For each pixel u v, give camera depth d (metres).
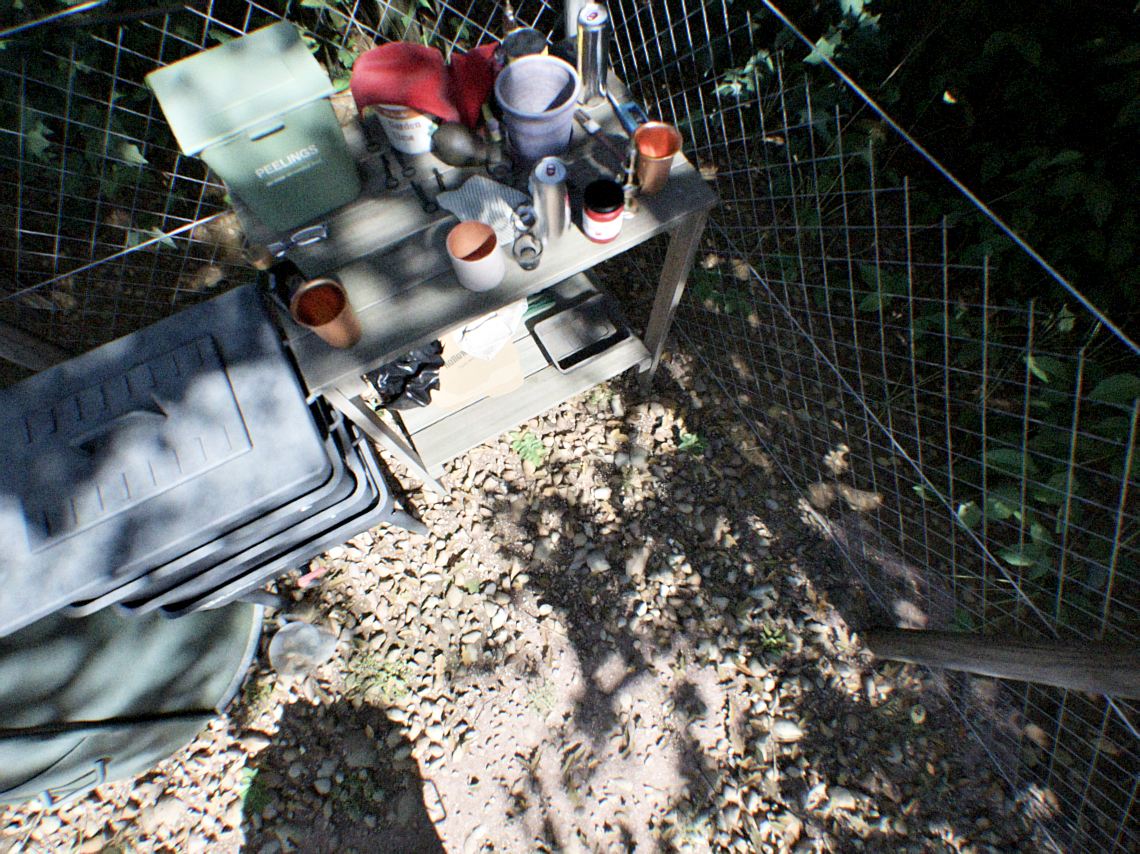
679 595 1.447
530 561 1.488
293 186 0.810
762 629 1.413
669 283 1.133
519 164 0.918
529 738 1.319
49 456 0.791
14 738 0.904
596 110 0.959
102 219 1.873
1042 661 0.868
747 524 1.509
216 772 1.326
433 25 2.059
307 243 0.869
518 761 1.295
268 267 0.704
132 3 1.205
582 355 1.424
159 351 0.865
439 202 0.881
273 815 1.282
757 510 1.493
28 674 0.910
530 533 1.491
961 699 1.256
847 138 1.610
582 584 1.461
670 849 1.239
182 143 0.683
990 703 1.331
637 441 1.603
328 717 1.363
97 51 1.146
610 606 1.441
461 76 0.900
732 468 1.549
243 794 1.279
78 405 0.818
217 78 0.717
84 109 1.149
